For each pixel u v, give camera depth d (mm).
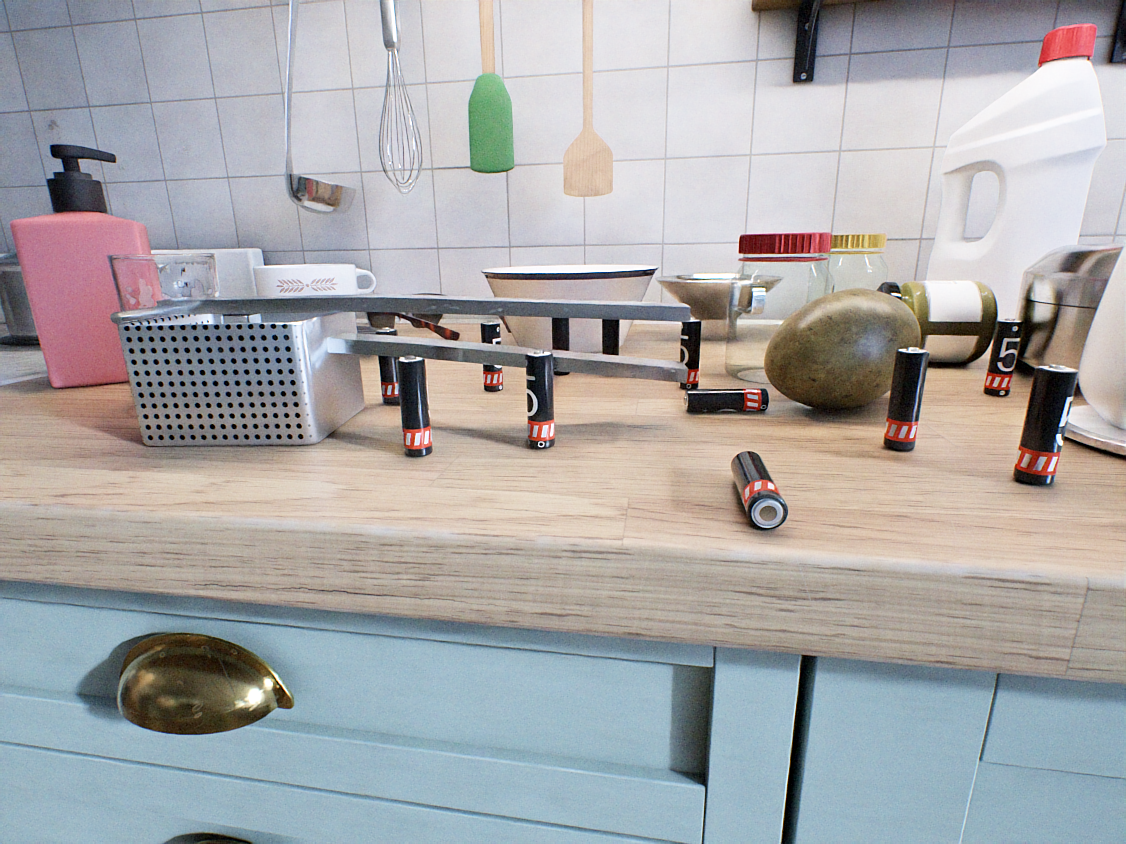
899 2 650
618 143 738
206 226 863
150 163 851
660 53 703
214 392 315
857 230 718
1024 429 254
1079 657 194
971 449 298
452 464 292
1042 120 556
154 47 804
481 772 304
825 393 353
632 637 221
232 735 328
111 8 800
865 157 696
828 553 202
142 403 318
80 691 351
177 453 316
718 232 746
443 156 778
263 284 714
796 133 701
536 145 755
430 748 308
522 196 775
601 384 452
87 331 469
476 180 779
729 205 735
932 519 225
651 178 742
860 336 339
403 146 708
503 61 735
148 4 790
